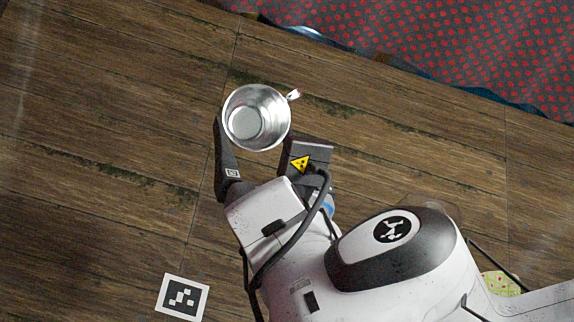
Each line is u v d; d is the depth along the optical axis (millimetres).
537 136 1776
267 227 898
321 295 835
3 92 1460
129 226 1382
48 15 1585
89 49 1567
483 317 842
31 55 1522
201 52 1642
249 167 1519
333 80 1700
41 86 1490
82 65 1542
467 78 1782
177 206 1430
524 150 1742
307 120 1621
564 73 1760
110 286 1314
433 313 830
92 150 1445
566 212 1677
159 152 1482
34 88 1483
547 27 1692
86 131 1463
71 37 1571
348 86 1702
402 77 1761
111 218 1381
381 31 1751
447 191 1620
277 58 1690
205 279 1367
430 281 818
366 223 857
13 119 1435
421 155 1653
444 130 1709
